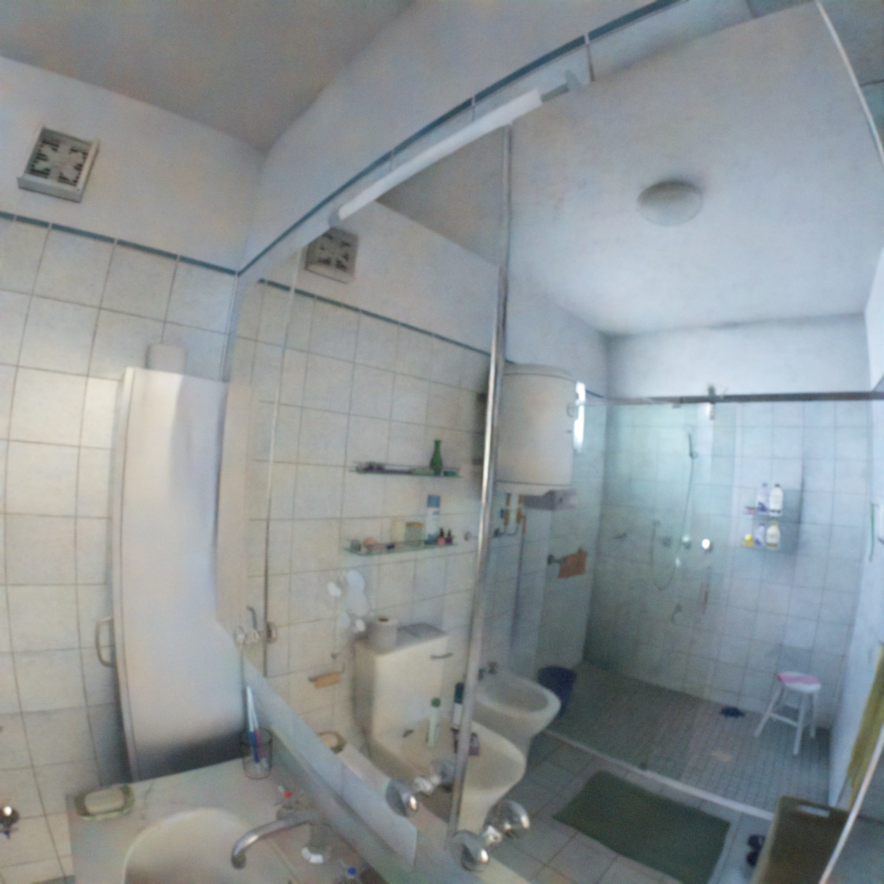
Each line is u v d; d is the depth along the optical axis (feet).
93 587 3.267
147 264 3.602
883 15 0.596
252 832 1.549
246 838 1.515
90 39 2.390
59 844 2.551
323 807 2.108
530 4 1.611
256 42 2.797
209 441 3.126
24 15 1.926
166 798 1.930
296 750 2.459
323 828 1.801
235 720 3.147
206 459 3.109
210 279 4.069
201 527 3.070
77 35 2.306
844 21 0.682
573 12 1.422
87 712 3.072
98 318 3.322
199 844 1.867
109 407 3.428
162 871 1.624
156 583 2.801
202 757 2.899
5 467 2.766
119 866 1.335
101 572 3.332
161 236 3.670
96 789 1.747
